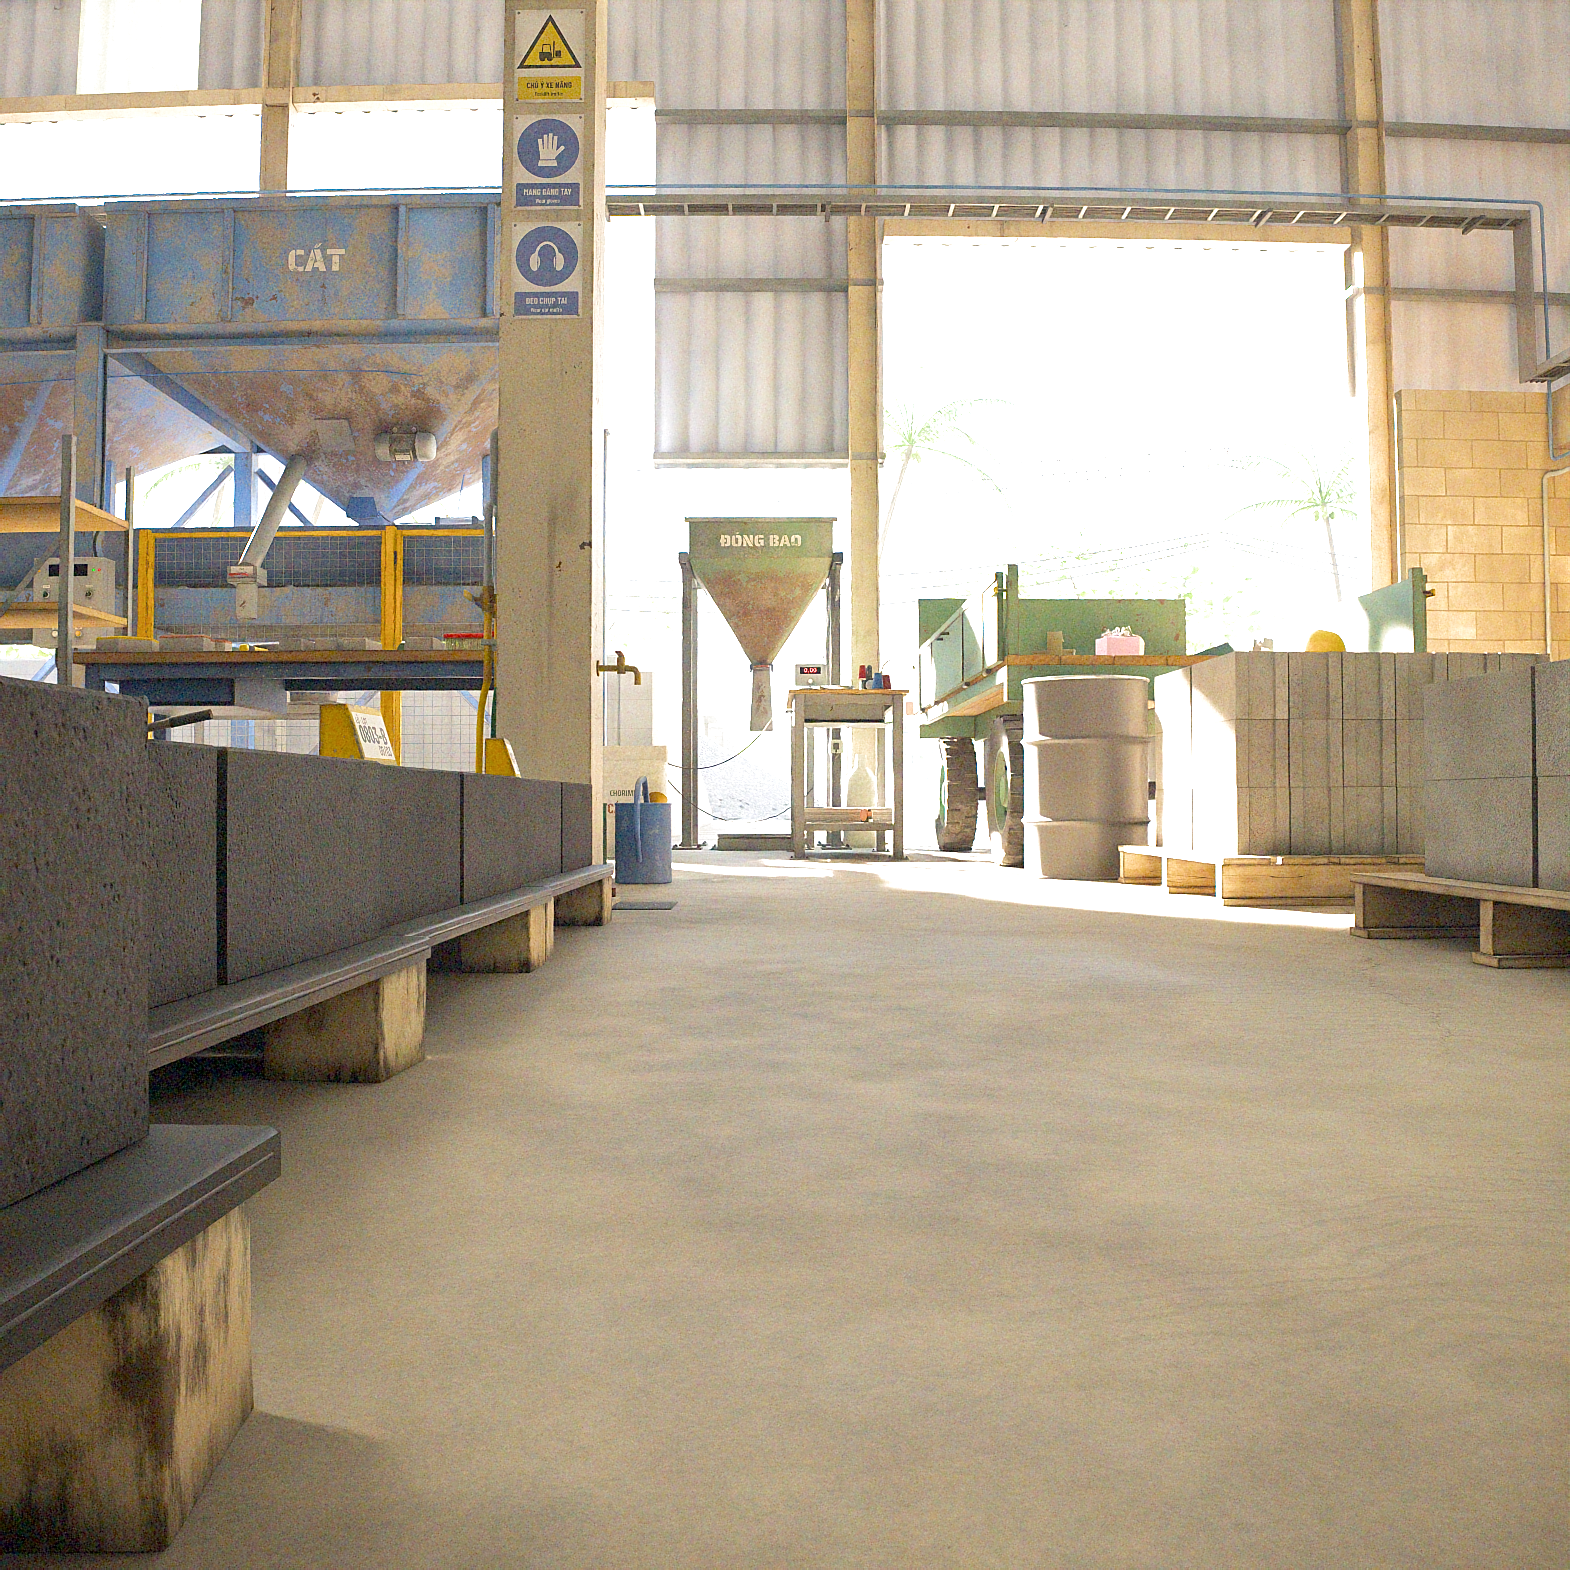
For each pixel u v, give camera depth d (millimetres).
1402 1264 798
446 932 1672
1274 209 9052
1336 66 9539
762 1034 1637
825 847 8162
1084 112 9510
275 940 1169
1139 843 4936
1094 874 4871
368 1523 510
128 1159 547
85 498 6741
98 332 6755
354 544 7433
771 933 2913
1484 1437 572
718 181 9498
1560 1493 520
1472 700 2473
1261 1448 569
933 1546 496
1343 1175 995
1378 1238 847
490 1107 1239
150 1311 485
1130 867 4646
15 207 6732
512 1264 813
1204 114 9534
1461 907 2747
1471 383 9490
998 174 9487
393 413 7206
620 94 9330
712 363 9458
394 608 7281
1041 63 9503
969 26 9531
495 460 3702
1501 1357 656
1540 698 2243
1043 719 4973
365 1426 594
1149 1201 938
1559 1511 507
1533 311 9058
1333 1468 549
